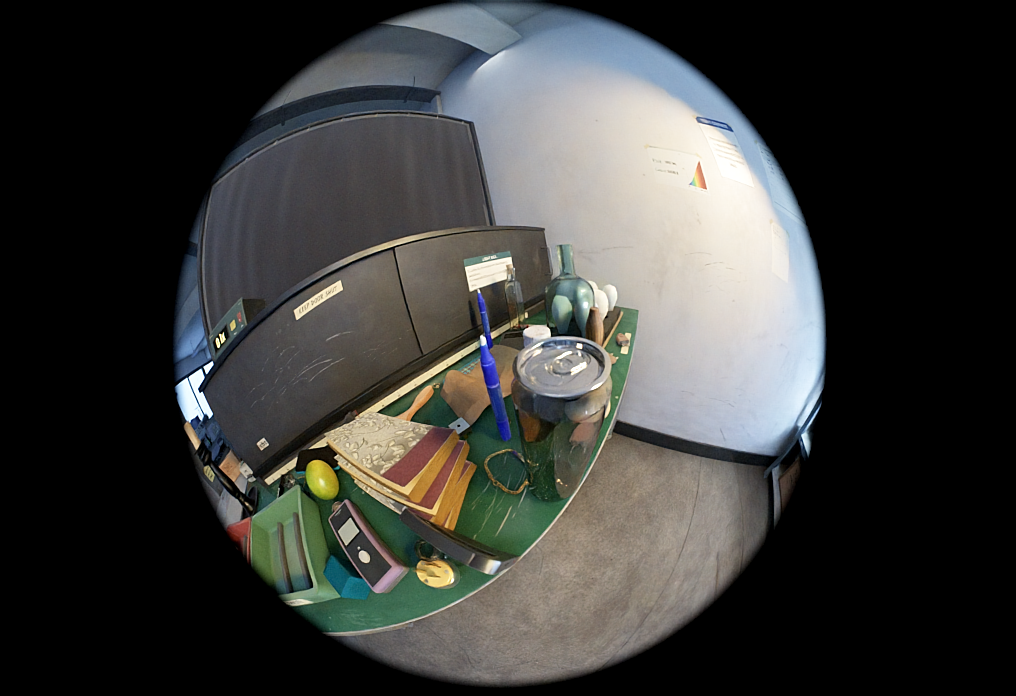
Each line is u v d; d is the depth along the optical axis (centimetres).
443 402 35.2
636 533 29.1
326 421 23.2
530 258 63.8
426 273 38.1
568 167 49.1
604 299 39.5
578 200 56.1
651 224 39.3
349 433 15.5
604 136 28.2
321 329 22.8
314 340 21.7
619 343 39.6
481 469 21.1
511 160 62.8
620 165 33.6
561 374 9.9
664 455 57.4
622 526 36.9
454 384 34.9
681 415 51.7
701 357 39.2
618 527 37.5
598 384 7.8
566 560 32.3
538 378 10.0
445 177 58.6
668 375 55.7
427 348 42.0
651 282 50.4
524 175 64.5
